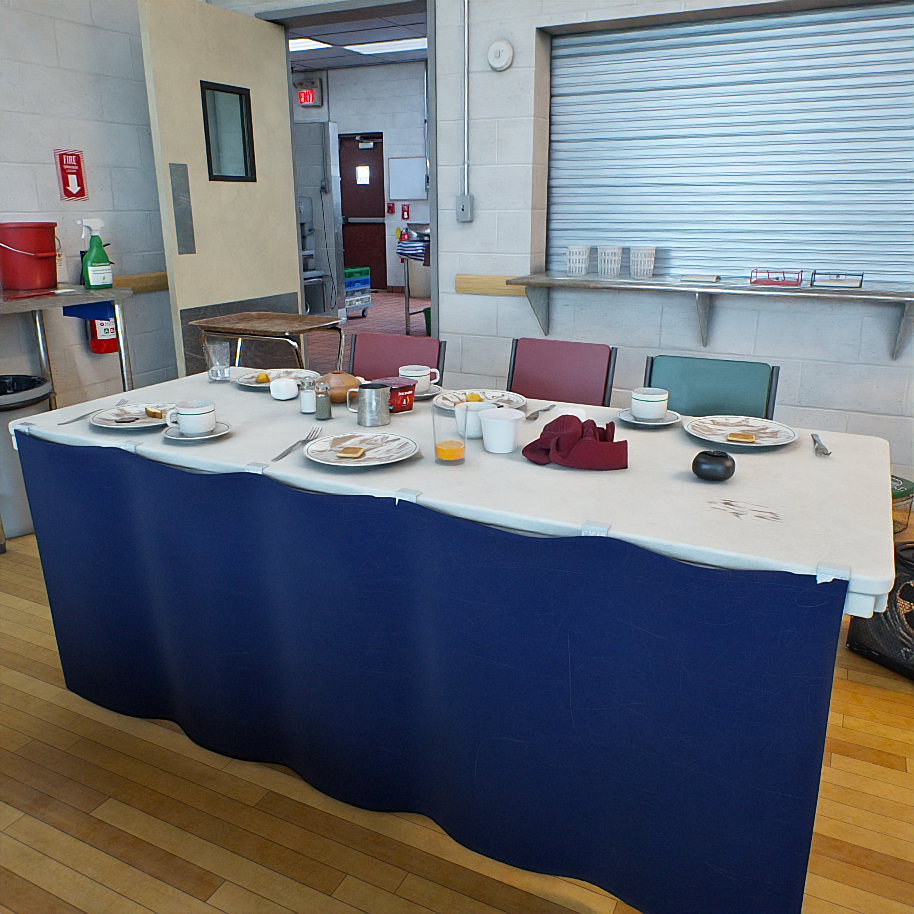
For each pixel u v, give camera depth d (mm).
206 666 1720
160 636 1816
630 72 3527
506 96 3591
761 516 1271
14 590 2645
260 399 2050
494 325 3920
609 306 3636
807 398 3359
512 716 1375
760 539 1185
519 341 2513
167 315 4212
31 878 1512
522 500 1344
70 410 1948
